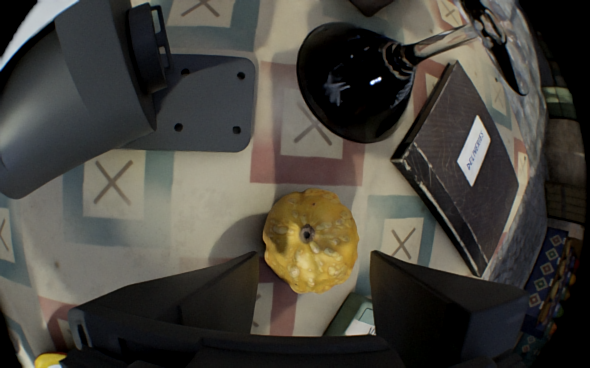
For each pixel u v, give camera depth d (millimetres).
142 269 194
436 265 275
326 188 229
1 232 146
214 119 190
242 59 191
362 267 246
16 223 155
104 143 74
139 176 189
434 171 240
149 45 68
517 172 325
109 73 55
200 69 184
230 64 189
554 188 1636
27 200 159
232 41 197
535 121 1691
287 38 209
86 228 179
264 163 213
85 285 180
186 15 184
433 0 253
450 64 262
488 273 1504
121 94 62
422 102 251
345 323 223
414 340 60
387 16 233
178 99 182
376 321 96
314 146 223
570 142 1338
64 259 174
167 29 182
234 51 199
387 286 88
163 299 54
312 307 236
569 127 1384
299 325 234
